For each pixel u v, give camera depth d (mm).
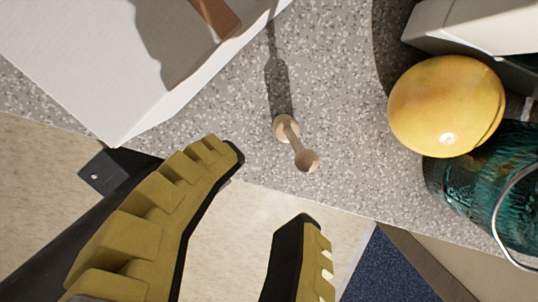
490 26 138
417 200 269
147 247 61
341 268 1382
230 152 111
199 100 222
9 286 450
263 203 1240
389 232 1083
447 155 194
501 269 665
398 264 1411
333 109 235
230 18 116
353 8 215
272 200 1240
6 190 1110
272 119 232
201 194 85
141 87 120
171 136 228
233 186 1203
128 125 124
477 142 181
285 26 213
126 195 809
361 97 235
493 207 172
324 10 213
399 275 1432
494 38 149
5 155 1072
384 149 250
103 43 114
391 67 230
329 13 214
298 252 104
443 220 278
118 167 1116
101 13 111
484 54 176
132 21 113
